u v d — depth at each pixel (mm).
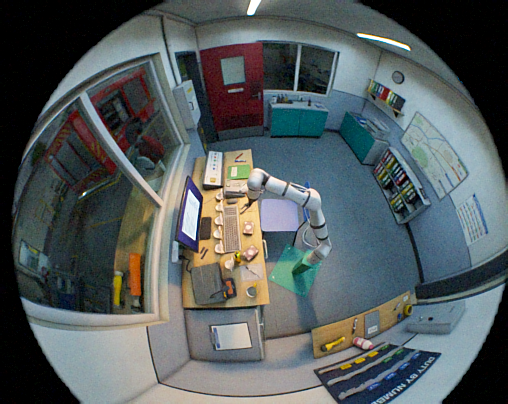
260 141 2946
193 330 1012
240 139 2996
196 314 1070
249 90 1994
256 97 2152
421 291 1479
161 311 865
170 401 309
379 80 1412
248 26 811
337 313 1659
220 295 1036
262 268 1204
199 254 1253
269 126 2887
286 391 483
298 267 1535
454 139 552
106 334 306
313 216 856
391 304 917
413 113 1143
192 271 1105
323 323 1620
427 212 1543
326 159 2726
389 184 2263
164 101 947
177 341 841
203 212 1415
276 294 1797
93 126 314
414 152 1516
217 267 1117
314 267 1255
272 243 2060
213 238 1309
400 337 596
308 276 1862
